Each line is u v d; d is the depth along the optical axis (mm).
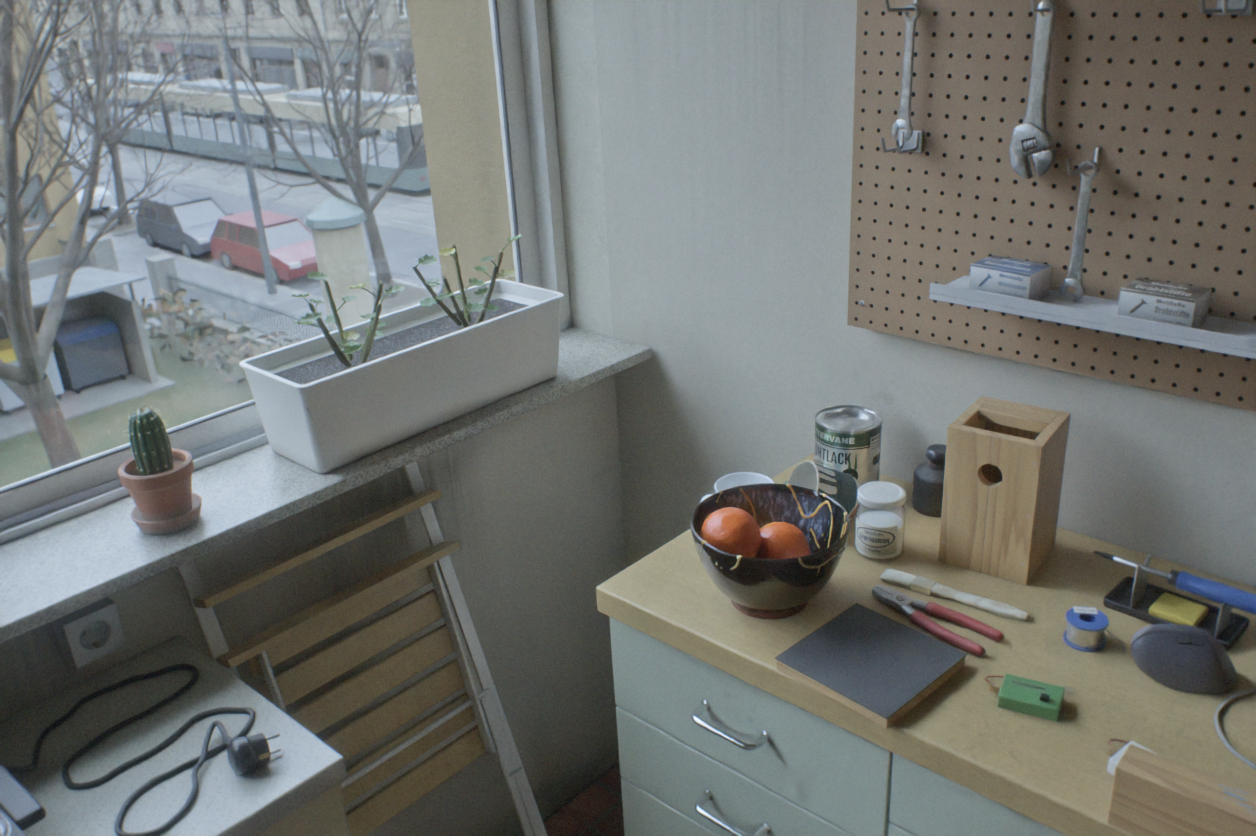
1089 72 1302
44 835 1175
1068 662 1269
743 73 1660
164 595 1492
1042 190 1388
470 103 2096
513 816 2175
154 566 1363
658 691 1483
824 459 1633
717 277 1831
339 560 1700
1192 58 1223
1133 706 1193
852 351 1697
